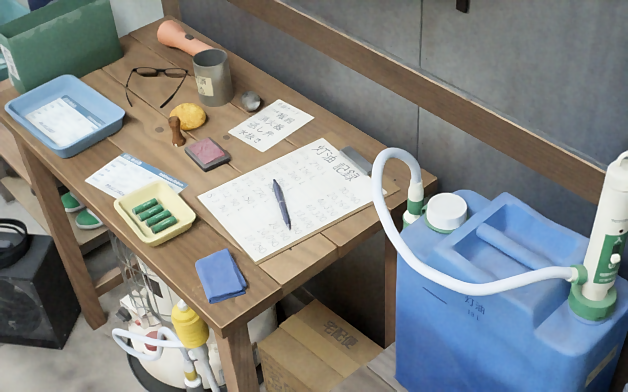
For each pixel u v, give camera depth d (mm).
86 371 2161
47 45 1709
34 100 1725
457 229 1201
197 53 1668
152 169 1548
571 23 1103
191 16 1960
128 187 1511
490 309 1141
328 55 1591
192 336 1514
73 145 1568
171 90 1750
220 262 1337
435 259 1181
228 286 1296
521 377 1169
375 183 1145
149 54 1868
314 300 2049
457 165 1455
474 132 1371
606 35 1068
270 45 1744
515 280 1030
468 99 1344
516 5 1162
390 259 1634
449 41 1309
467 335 1223
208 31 1931
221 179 1517
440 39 1323
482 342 1202
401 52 1417
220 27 1875
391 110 1525
